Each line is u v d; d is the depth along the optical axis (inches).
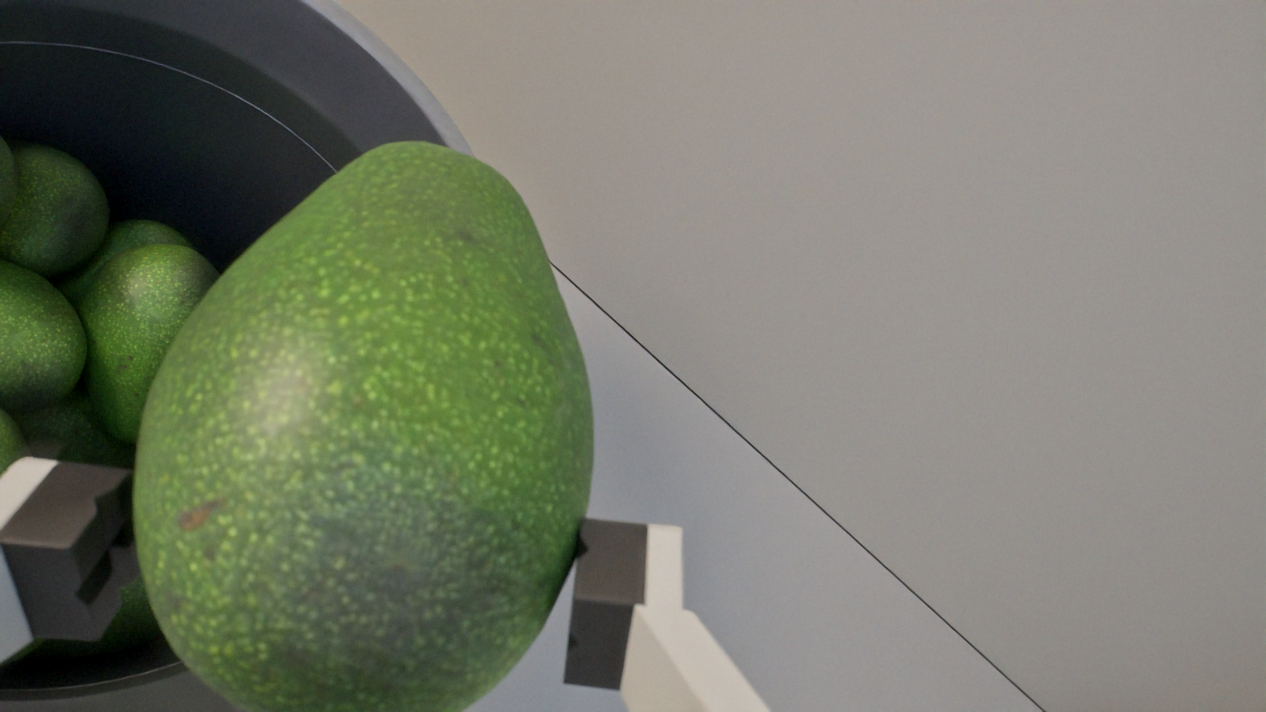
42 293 15.66
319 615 4.16
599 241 25.25
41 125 17.36
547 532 4.82
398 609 4.28
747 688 4.37
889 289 21.37
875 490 27.86
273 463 4.17
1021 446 23.23
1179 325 18.33
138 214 20.74
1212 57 14.39
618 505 26.24
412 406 4.39
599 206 24.14
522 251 5.68
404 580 4.29
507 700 23.19
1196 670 26.84
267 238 5.16
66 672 14.96
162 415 4.53
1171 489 21.84
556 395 5.04
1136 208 16.90
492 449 4.55
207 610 4.20
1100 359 19.93
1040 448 22.95
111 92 16.91
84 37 15.52
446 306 4.75
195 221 20.73
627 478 26.62
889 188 19.22
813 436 27.30
